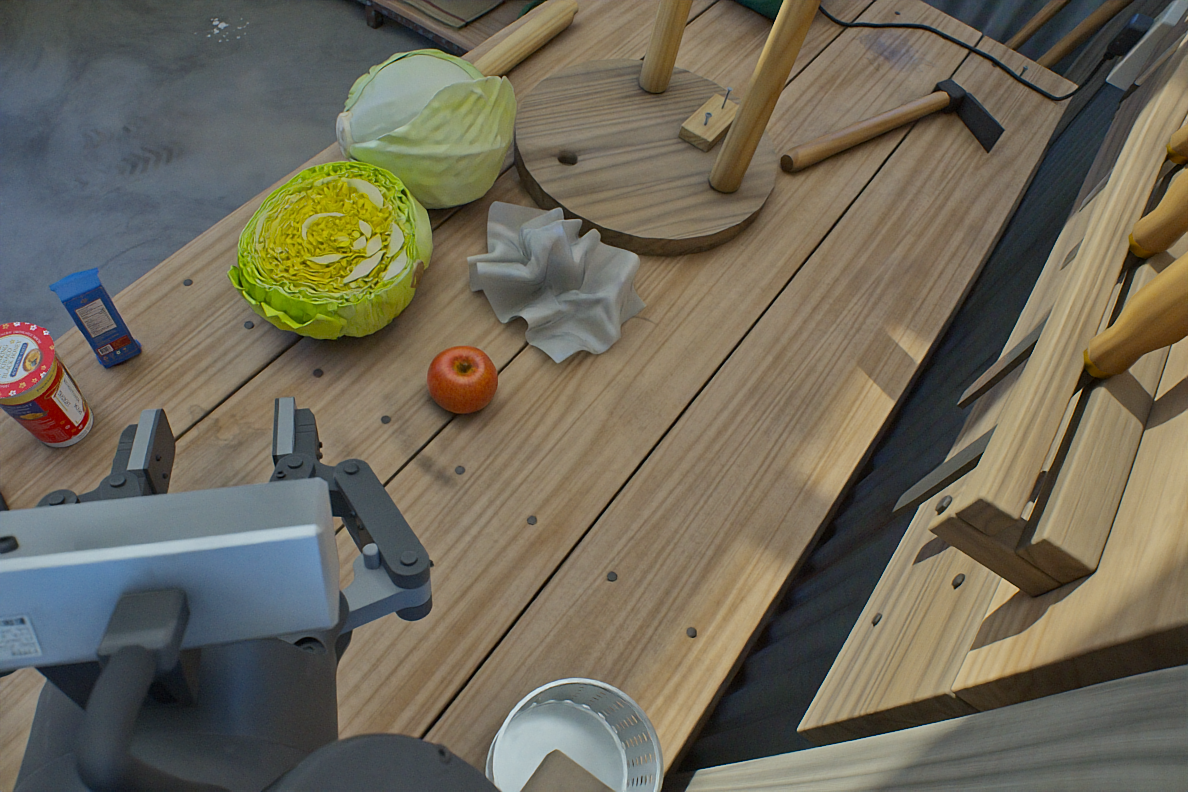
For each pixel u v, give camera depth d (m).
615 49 1.007
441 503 0.675
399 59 0.774
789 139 0.966
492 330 0.771
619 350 0.779
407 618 0.246
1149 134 0.427
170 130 1.998
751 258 0.862
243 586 0.147
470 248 0.818
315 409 0.704
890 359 0.819
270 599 0.150
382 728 0.584
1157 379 0.336
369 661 0.606
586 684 0.518
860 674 0.449
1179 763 0.183
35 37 2.111
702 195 0.857
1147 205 0.525
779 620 1.168
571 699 0.595
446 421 0.717
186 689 0.164
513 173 0.877
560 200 0.826
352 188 0.716
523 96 0.940
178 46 2.159
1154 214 0.363
